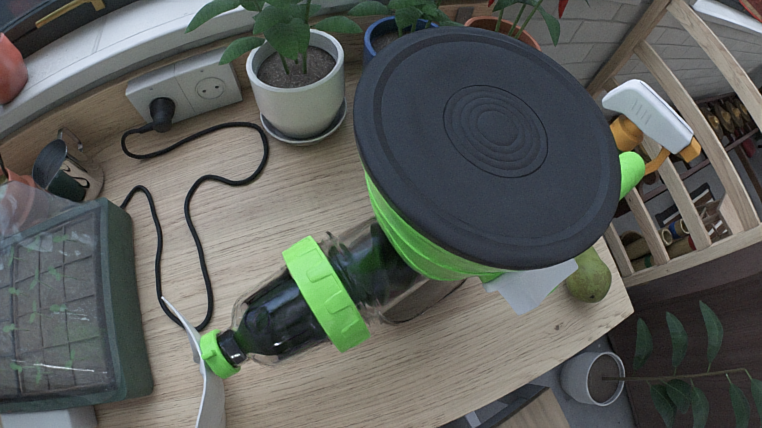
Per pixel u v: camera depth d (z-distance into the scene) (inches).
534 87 5.73
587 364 36.99
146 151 16.09
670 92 22.10
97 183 14.40
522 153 5.17
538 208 4.65
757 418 16.07
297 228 14.88
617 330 41.16
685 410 23.56
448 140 5.16
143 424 10.82
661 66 22.04
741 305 20.30
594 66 29.13
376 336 13.23
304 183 15.77
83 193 13.58
